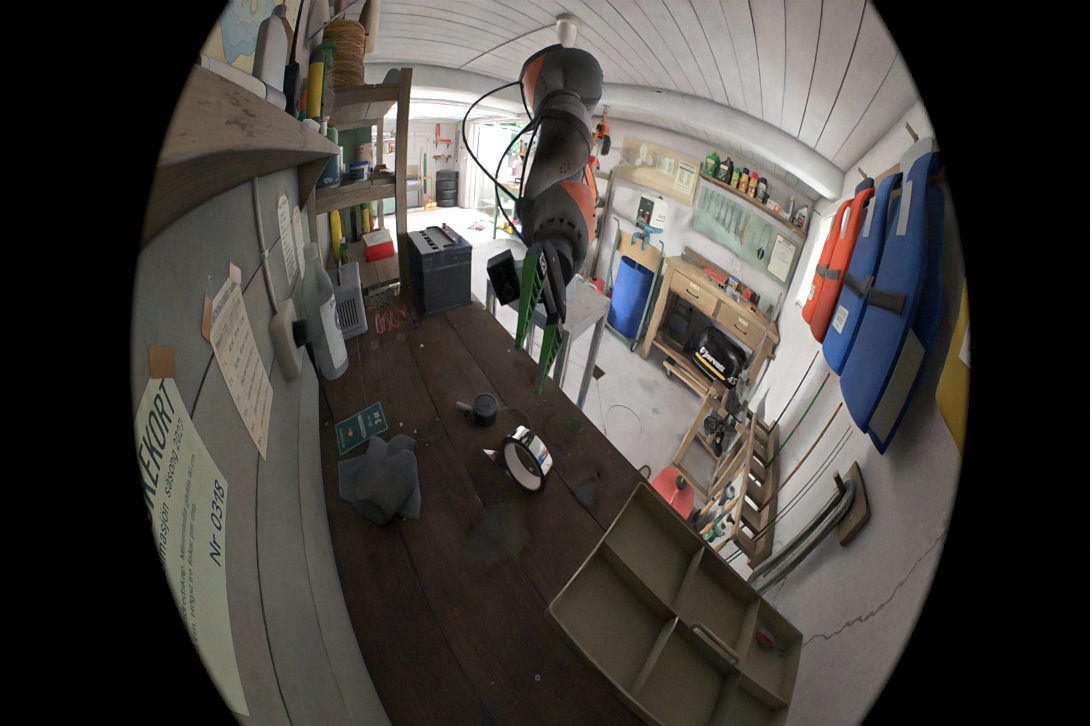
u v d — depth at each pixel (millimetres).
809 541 264
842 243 368
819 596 178
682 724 121
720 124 1078
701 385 2142
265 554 88
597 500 438
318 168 401
